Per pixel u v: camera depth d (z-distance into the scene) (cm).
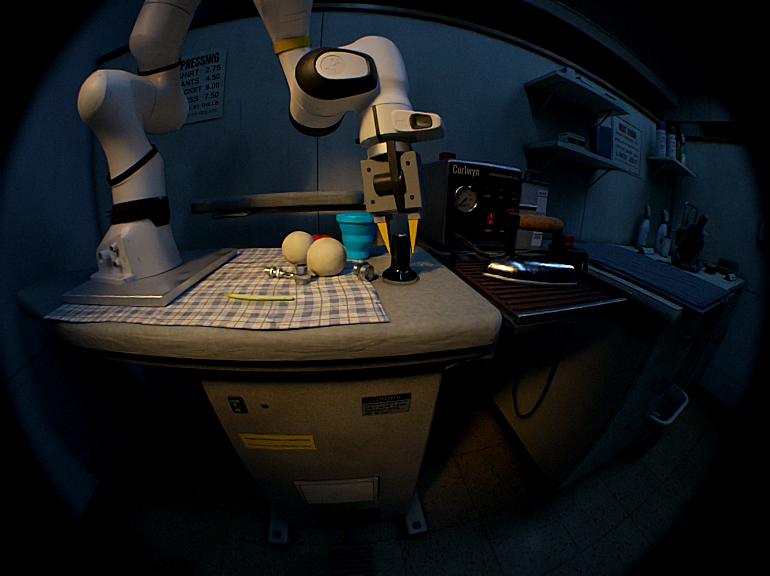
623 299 36.2
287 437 41.3
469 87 74.9
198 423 98.4
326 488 48.6
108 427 61.1
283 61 33.6
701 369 72.6
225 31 55.3
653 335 39.7
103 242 32.3
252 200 62.6
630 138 88.1
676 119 168.1
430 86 73.6
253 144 72.6
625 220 105.1
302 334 27.3
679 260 68.9
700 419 66.9
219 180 74.6
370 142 34.9
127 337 23.8
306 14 28.6
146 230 34.8
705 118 123.3
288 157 76.2
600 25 119.9
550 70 73.9
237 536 53.7
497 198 60.6
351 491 50.9
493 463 87.0
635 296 44.4
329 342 27.8
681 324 39.6
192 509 58.0
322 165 78.8
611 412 48.7
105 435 58.0
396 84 30.7
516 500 68.6
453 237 60.0
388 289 38.4
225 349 26.3
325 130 39.2
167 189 71.6
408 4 167.7
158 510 51.9
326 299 34.4
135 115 26.3
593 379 57.5
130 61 49.5
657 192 103.0
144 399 89.5
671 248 113.2
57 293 29.8
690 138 79.8
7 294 26.4
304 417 39.9
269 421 39.4
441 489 78.4
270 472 45.4
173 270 39.4
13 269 29.0
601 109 72.9
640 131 87.2
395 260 40.3
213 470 77.0
